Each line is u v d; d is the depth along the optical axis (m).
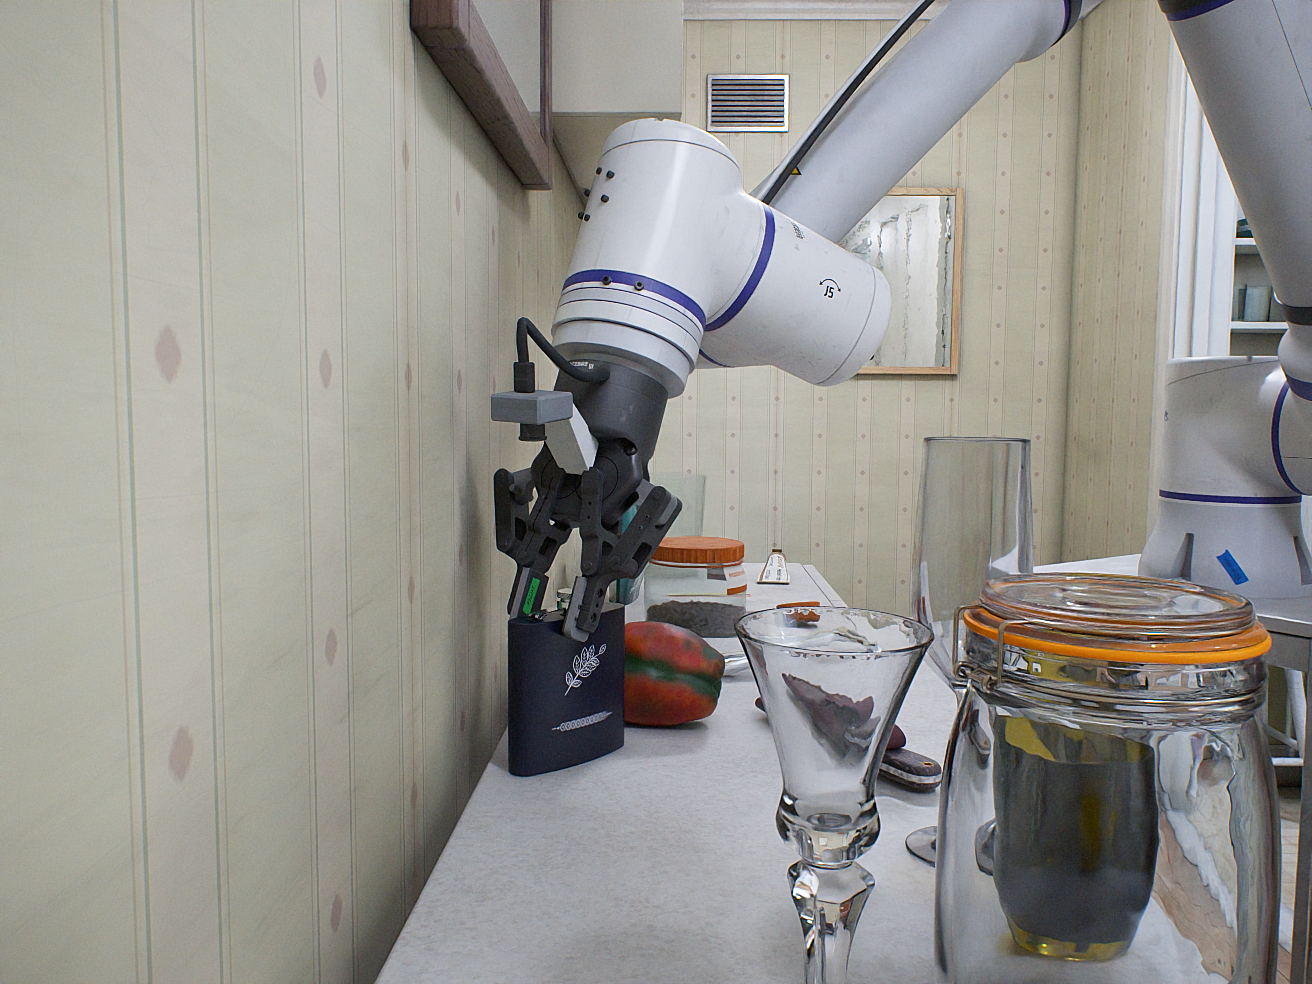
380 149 0.492
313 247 0.402
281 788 0.374
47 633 0.233
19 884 0.224
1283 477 1.230
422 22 0.541
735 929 0.477
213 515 0.317
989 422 3.203
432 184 0.597
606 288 0.683
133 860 0.272
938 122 0.969
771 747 0.729
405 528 0.543
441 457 0.626
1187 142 2.464
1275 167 1.015
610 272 0.685
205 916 0.314
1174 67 2.484
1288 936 2.090
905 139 0.948
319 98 0.407
